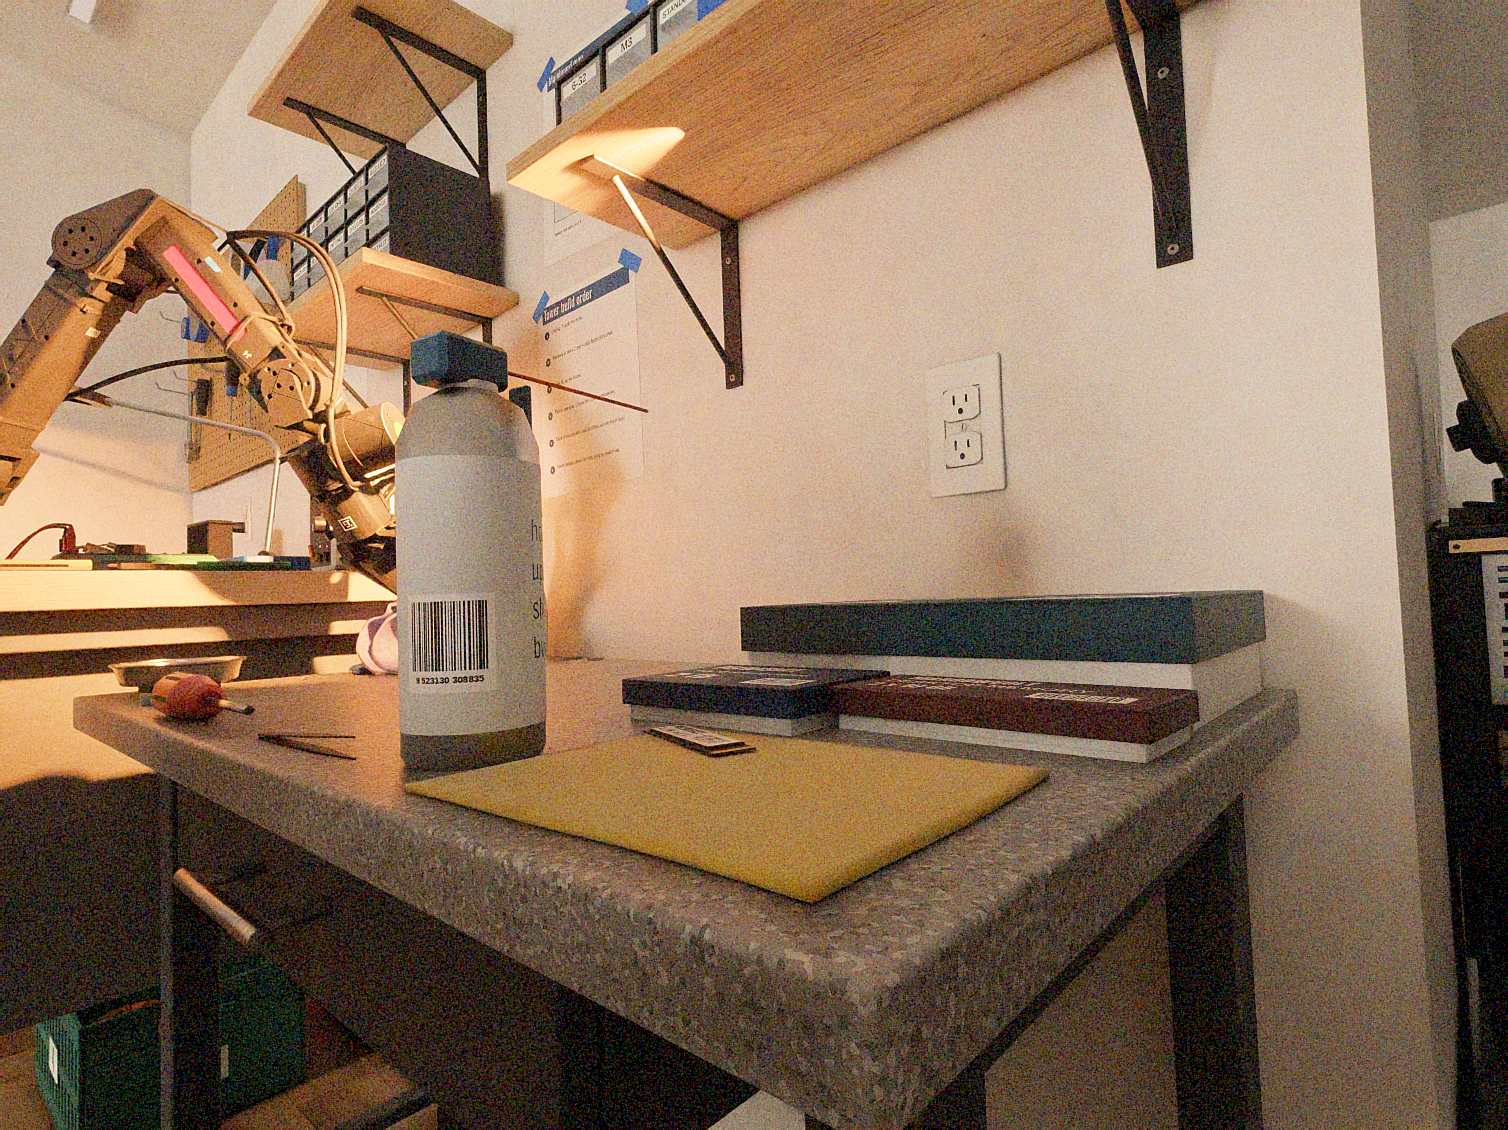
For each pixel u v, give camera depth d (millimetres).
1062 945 206
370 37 1142
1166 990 569
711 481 884
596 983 198
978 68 620
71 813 811
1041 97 634
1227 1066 476
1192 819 305
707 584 888
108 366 2221
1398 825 483
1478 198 2320
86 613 797
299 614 942
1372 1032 490
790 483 807
